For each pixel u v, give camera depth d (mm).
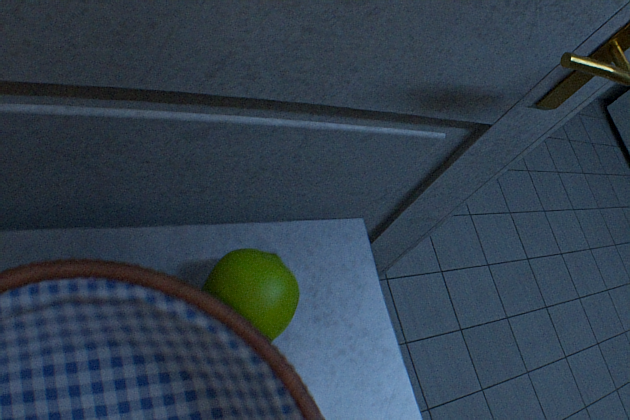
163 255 282
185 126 398
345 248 396
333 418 317
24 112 271
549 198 2107
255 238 341
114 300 194
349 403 331
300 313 340
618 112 2791
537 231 1942
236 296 260
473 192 845
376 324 382
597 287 2031
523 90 591
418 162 673
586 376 1722
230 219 597
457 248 1611
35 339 173
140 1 255
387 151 611
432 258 1517
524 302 1700
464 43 463
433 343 1364
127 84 311
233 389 249
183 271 289
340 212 722
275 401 231
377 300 394
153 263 275
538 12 461
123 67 294
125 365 225
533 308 1716
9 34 207
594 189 2401
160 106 365
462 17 427
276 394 232
